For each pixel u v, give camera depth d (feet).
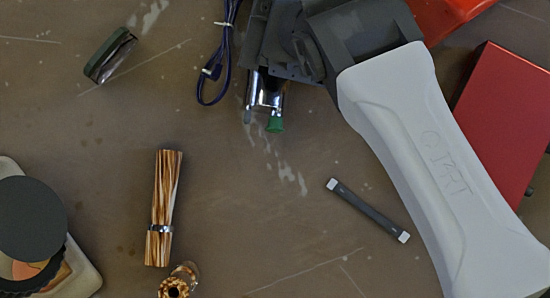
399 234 2.444
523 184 2.337
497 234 1.231
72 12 2.486
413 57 1.429
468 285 1.197
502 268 1.202
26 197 2.260
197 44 2.491
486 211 1.254
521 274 1.193
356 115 1.472
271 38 2.041
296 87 2.490
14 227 2.294
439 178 1.296
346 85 1.430
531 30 2.530
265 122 2.478
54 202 2.245
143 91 2.473
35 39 2.475
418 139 1.340
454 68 2.512
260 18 2.083
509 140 2.346
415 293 2.452
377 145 1.450
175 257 2.436
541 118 2.354
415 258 2.461
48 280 2.311
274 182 2.465
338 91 1.493
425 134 1.343
